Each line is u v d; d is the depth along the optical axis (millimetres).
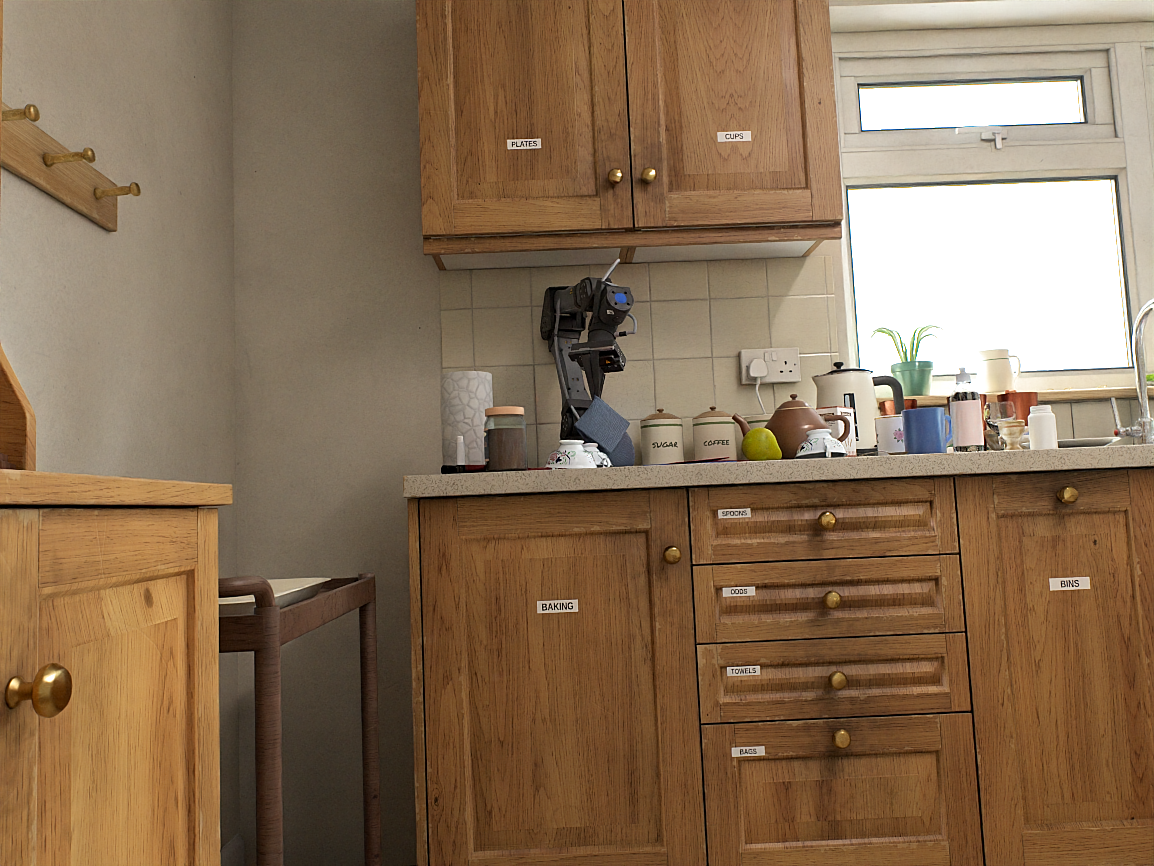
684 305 2378
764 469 1710
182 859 864
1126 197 2580
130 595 786
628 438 1960
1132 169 2575
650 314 2375
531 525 1735
